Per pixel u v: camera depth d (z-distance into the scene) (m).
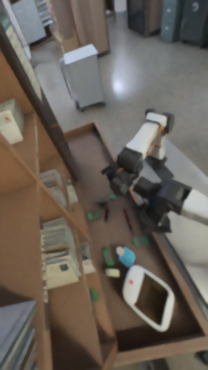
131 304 0.552
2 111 0.485
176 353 0.463
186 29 2.942
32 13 6.255
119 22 5.627
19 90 0.516
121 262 0.687
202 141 1.710
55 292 0.438
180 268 0.917
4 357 0.147
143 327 0.552
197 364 0.869
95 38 3.803
